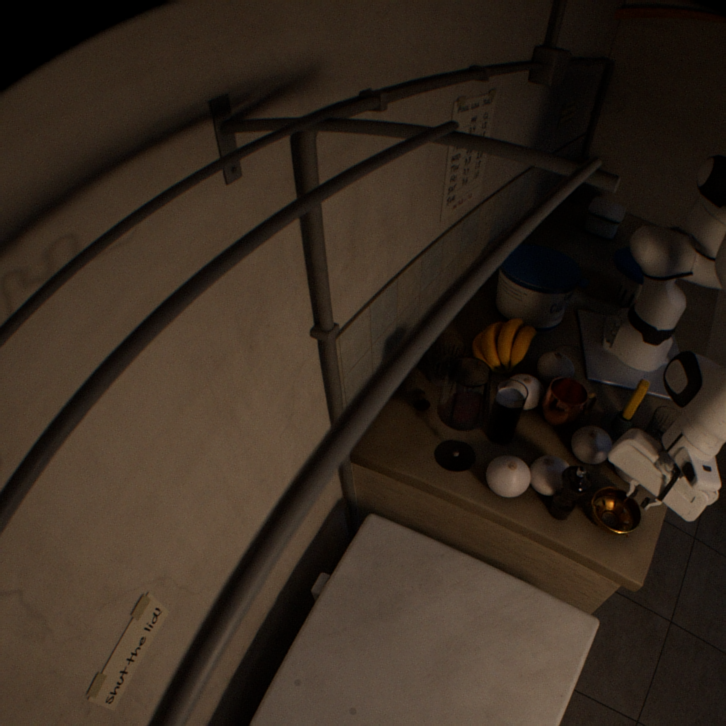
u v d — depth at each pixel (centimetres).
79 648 50.1
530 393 95.5
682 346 111.8
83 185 18.2
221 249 36.6
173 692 12.3
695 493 77.7
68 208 18.8
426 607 96.2
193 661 12.5
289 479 81.7
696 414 65.1
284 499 13.6
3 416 26.6
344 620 94.7
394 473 97.7
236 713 109.5
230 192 31.4
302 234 45.3
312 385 71.1
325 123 22.7
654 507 98.8
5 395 25.7
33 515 35.3
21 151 10.5
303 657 92.8
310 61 21.9
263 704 90.8
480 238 91.4
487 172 72.4
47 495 35.8
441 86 36.2
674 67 56.0
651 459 76.6
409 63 30.6
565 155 99.9
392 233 61.9
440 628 95.5
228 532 71.7
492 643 95.6
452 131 21.7
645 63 59.6
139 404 41.0
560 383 95.7
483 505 95.9
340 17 16.5
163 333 37.9
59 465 35.4
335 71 25.4
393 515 119.0
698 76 55.4
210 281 16.1
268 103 24.4
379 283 69.3
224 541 71.9
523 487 92.0
